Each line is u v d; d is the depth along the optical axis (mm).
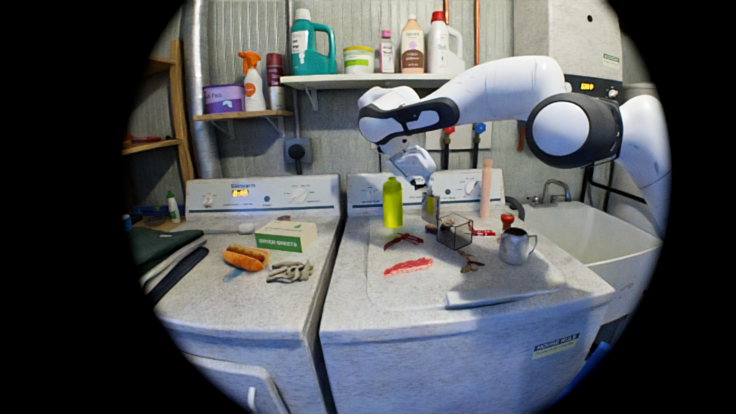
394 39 1018
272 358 459
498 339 483
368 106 536
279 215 968
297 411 510
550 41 815
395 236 794
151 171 1047
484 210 913
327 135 1090
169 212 1043
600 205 1309
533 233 796
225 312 461
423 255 678
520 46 1001
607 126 258
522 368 518
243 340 443
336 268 633
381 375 480
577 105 268
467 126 1114
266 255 621
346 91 1052
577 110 267
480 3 1007
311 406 507
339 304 502
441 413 536
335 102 1059
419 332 452
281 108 953
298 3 947
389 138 544
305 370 473
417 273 597
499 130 1152
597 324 512
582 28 808
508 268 602
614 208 1086
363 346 455
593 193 1285
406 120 484
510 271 589
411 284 557
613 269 706
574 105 270
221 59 969
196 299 489
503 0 1010
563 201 1277
